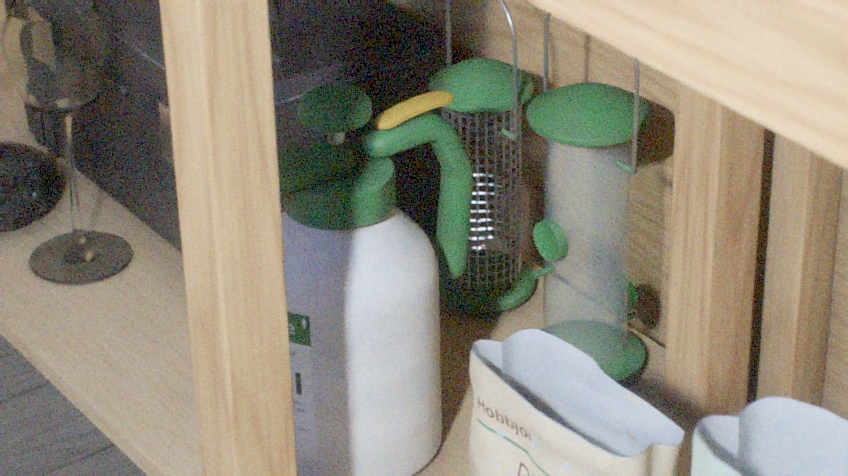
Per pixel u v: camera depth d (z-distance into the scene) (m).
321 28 1.717
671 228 1.508
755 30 0.784
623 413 1.256
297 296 1.420
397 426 1.474
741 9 0.786
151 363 1.638
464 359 1.635
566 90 1.515
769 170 1.537
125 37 1.727
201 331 1.275
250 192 1.218
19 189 1.800
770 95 0.788
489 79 1.604
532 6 1.712
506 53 1.763
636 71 1.457
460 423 1.564
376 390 1.451
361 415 1.458
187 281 1.269
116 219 1.828
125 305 1.710
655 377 1.610
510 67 1.624
